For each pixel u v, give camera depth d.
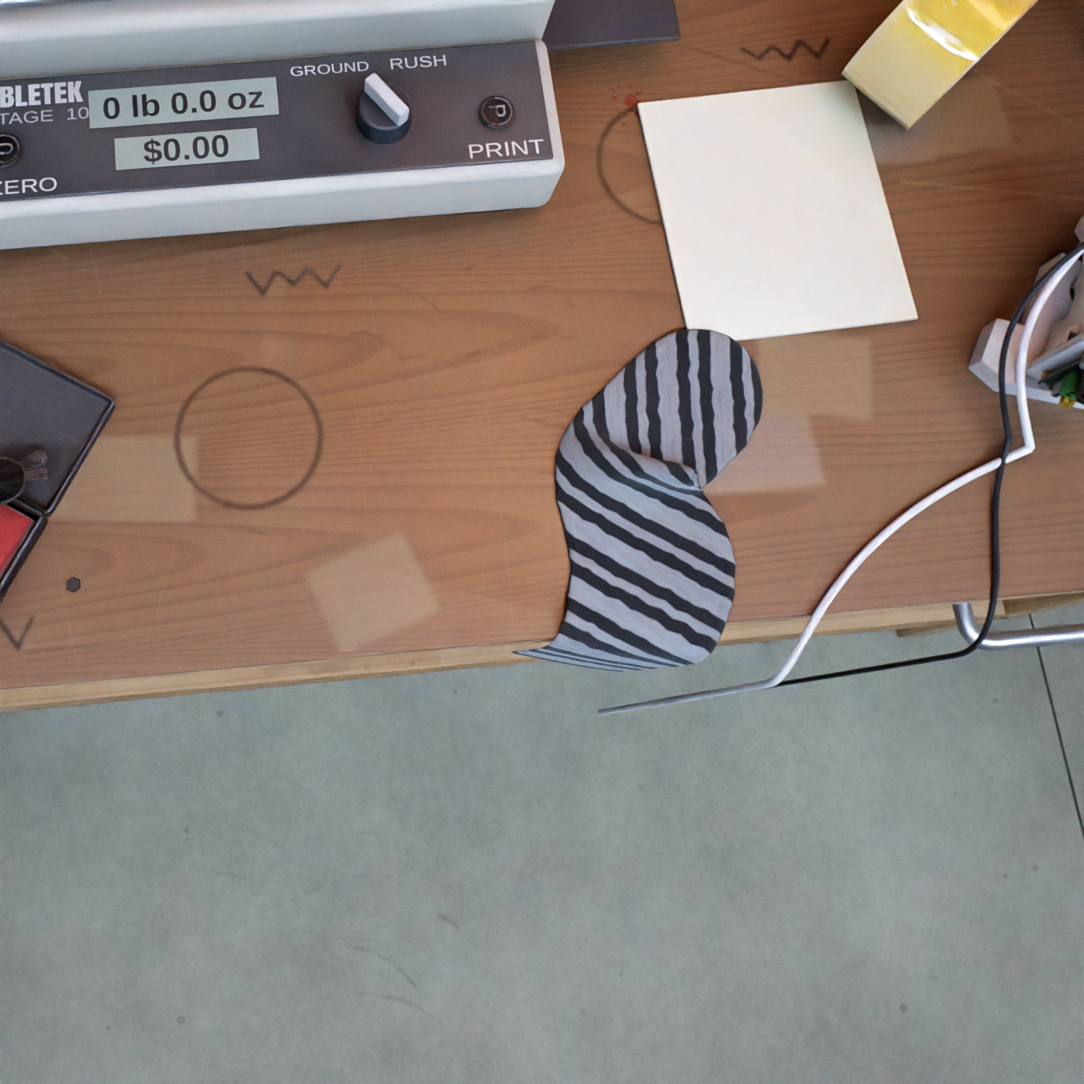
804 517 0.693
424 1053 1.432
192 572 0.681
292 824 1.498
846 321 0.722
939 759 1.528
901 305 0.725
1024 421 0.684
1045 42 0.777
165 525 0.688
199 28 0.668
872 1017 1.448
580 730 1.532
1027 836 1.504
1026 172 0.753
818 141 0.753
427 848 1.493
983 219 0.744
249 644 0.671
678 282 0.727
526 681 1.547
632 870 1.489
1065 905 1.484
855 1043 1.440
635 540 0.686
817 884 1.487
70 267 0.729
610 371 0.715
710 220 0.738
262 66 0.694
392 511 0.691
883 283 0.729
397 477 0.697
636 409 0.706
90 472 0.695
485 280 0.729
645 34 0.741
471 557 0.685
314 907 1.473
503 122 0.683
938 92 0.687
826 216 0.740
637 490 0.687
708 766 1.522
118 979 1.450
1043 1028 1.447
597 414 0.705
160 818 1.498
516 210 0.742
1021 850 1.500
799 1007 1.450
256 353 0.716
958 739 1.534
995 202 0.747
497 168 0.682
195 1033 1.435
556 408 0.709
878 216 0.740
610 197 0.745
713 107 0.759
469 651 1.311
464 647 0.677
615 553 0.684
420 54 0.697
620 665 0.706
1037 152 0.756
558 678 1.549
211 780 1.511
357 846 1.492
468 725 1.532
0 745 1.519
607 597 0.676
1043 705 1.547
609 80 0.766
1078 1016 1.451
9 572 0.664
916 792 1.517
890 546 0.689
